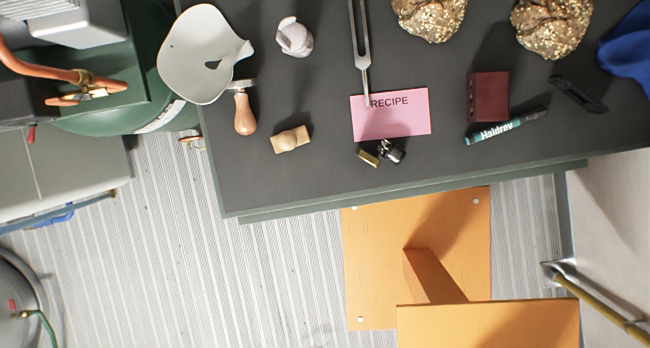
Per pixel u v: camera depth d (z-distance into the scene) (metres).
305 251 1.549
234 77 0.699
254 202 0.727
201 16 0.682
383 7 0.674
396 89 0.691
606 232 1.224
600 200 1.225
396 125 0.696
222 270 1.573
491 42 0.674
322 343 1.597
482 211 1.487
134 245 1.573
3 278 1.512
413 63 0.684
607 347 1.326
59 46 0.743
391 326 1.560
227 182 0.724
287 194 0.722
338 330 1.586
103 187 1.237
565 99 0.682
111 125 0.834
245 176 0.721
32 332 1.588
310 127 0.705
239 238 1.555
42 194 0.975
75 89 0.717
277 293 1.576
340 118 0.701
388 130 0.698
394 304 1.548
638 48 0.647
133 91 0.749
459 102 0.689
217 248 1.563
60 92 0.719
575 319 0.784
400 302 1.546
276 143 0.694
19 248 1.594
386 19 0.676
